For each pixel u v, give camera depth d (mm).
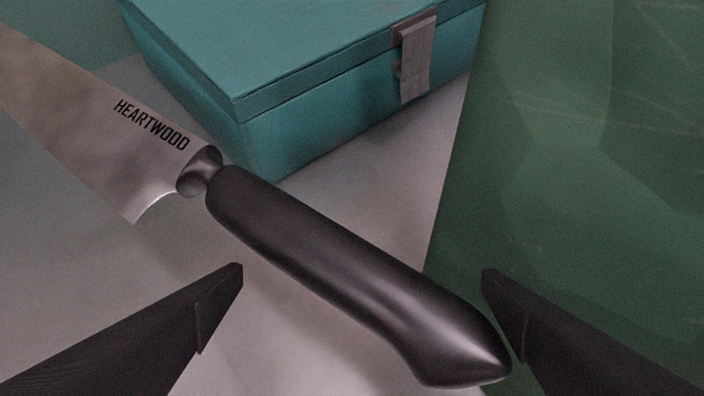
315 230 139
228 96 249
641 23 78
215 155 163
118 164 168
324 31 289
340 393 230
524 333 108
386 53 312
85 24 418
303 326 254
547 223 123
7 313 262
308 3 313
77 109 180
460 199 148
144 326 91
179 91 355
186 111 378
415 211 306
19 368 241
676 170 88
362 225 299
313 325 254
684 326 106
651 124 88
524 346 109
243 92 250
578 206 112
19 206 314
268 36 286
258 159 294
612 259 112
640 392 69
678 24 74
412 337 124
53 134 178
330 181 324
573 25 87
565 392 87
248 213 143
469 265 167
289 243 138
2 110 383
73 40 420
